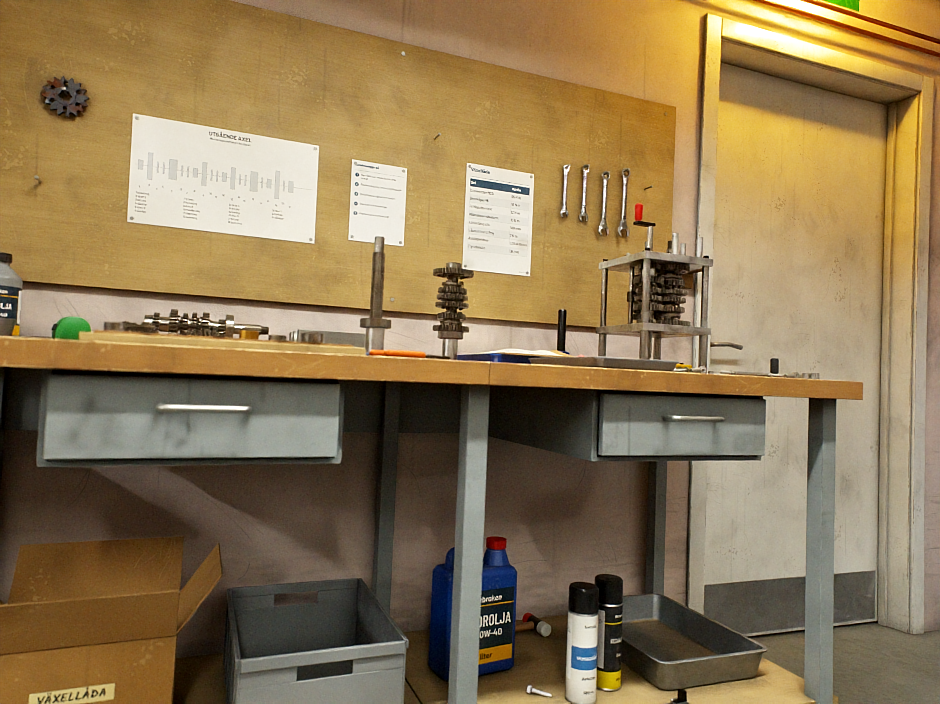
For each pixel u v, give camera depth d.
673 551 2.111
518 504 1.911
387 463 1.699
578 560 1.982
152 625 1.139
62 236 1.487
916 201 2.553
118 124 1.532
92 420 0.942
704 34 2.189
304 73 1.691
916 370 2.524
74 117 1.501
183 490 1.584
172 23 1.579
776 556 2.411
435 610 1.521
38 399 1.441
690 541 2.121
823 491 1.484
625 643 1.588
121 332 0.989
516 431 1.573
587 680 1.398
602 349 1.675
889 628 2.541
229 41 1.625
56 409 0.927
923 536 2.519
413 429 1.752
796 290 2.472
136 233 1.541
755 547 2.375
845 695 1.960
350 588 1.624
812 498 1.504
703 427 1.345
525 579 1.915
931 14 2.603
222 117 1.616
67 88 1.483
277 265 1.657
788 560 2.431
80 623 1.088
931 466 2.563
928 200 2.564
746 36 2.243
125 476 1.539
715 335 2.327
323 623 1.598
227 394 1.009
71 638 1.102
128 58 1.543
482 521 1.177
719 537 2.317
